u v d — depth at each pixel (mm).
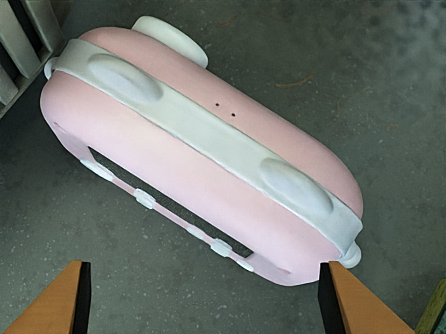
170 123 274
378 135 374
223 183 275
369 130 374
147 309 362
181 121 274
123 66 266
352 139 373
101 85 277
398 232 370
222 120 275
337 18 379
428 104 376
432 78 378
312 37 378
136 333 361
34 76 325
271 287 365
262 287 365
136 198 367
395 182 372
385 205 371
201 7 377
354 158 372
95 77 278
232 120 278
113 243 364
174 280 364
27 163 367
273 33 377
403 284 367
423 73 378
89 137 279
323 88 375
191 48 292
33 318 224
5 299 360
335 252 288
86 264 250
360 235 369
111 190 367
